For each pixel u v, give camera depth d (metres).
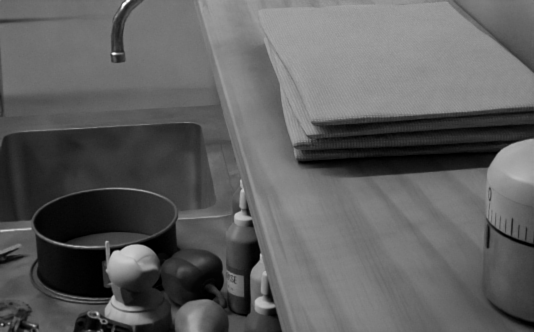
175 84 3.401
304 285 0.488
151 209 1.781
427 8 0.812
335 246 0.522
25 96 3.359
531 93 0.632
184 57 3.376
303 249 0.520
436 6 0.815
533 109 0.617
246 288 1.566
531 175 0.440
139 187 2.336
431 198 0.570
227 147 2.175
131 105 3.407
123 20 1.990
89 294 1.628
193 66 3.388
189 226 1.854
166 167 2.329
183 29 3.346
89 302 1.619
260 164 0.615
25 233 1.840
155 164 2.324
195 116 2.339
